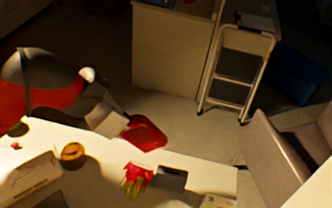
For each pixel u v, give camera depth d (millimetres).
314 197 603
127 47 2876
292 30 3899
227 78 2196
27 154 898
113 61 2659
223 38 1951
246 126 2312
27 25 2858
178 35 1999
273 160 1398
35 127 982
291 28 3944
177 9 1901
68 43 2749
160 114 2245
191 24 1919
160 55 2154
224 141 2147
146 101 2329
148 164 949
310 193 624
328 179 566
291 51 2844
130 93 2368
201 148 2058
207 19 1872
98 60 2630
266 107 2542
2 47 2527
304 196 648
